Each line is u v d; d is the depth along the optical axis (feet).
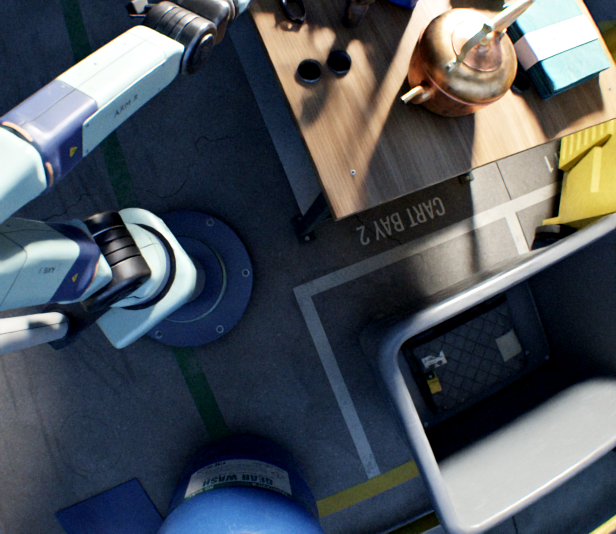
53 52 5.301
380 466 5.475
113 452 5.167
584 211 4.683
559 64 2.685
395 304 5.581
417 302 4.980
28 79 5.254
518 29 2.708
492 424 4.545
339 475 5.421
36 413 5.090
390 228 5.615
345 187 2.700
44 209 5.217
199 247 4.926
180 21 1.548
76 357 5.181
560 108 2.882
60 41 5.315
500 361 4.952
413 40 2.792
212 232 5.252
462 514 3.373
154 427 5.235
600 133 4.557
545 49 2.673
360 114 2.730
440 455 4.428
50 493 5.048
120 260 2.025
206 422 5.298
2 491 4.974
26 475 5.027
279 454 4.947
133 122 5.372
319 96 2.711
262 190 5.488
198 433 5.284
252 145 5.500
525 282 5.263
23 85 5.244
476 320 4.969
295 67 2.705
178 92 5.441
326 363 5.467
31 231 1.382
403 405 3.164
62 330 2.569
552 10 2.719
